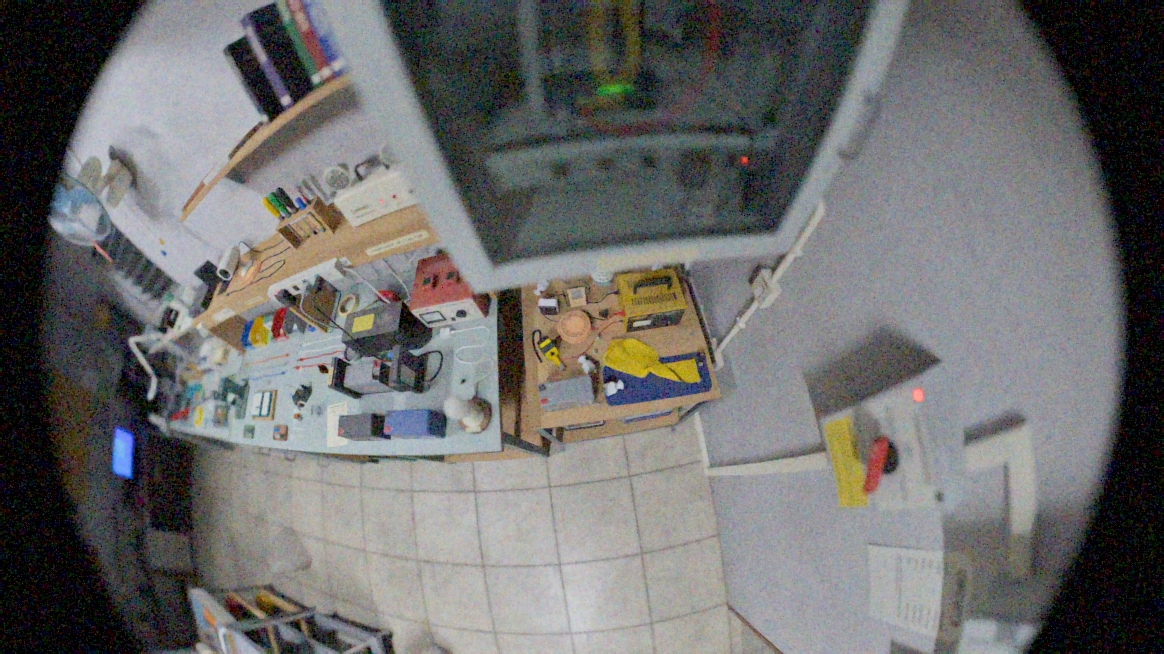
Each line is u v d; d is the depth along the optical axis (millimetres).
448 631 1022
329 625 833
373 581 1127
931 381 224
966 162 133
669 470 1381
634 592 1120
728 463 1113
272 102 271
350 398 826
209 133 285
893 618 195
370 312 805
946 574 131
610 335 997
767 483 800
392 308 803
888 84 205
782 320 693
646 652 952
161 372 779
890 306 343
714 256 499
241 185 480
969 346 186
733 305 964
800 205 391
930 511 181
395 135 235
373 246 634
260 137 289
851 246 415
